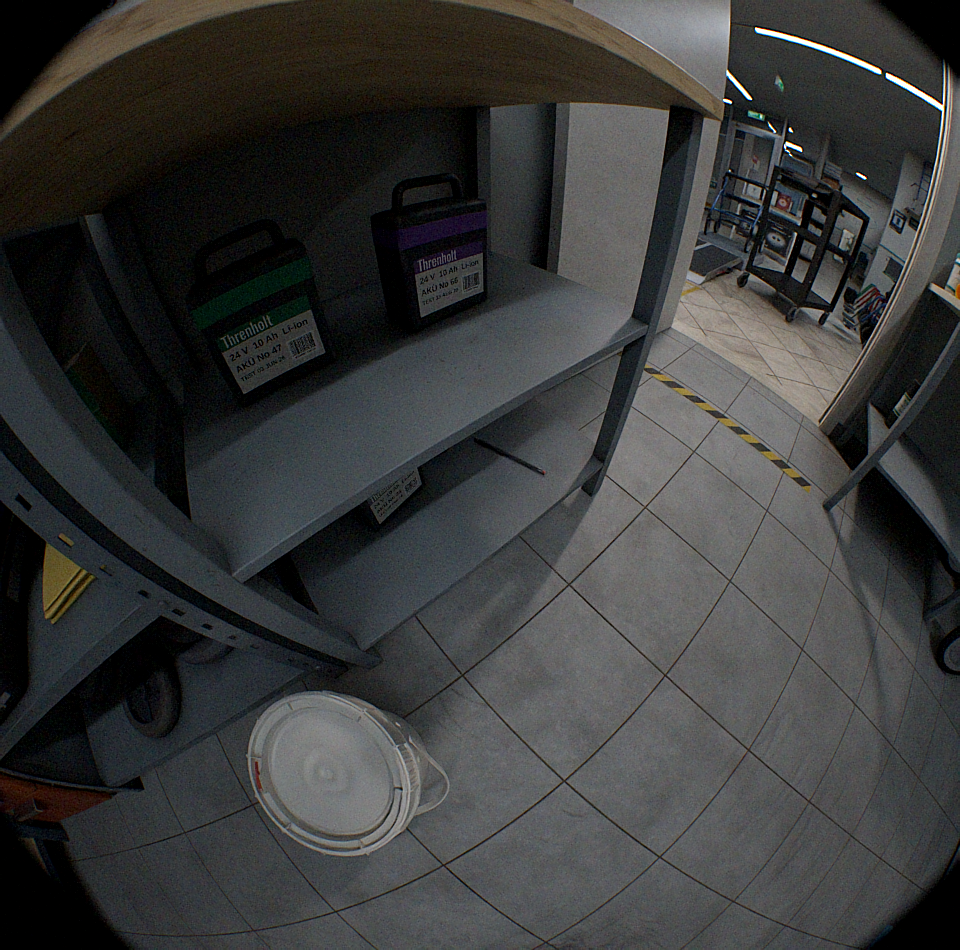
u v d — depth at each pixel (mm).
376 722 362
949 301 266
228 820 327
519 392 376
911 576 612
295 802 283
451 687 596
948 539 415
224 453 325
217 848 262
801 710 478
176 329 374
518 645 651
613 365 1233
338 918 222
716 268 2058
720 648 614
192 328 415
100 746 243
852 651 530
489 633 667
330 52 92
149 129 70
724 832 338
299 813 272
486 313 493
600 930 224
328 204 449
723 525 810
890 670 450
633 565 755
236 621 317
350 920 225
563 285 570
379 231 359
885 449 567
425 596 581
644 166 678
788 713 483
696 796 413
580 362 418
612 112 500
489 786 471
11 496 65
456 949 201
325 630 409
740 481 899
